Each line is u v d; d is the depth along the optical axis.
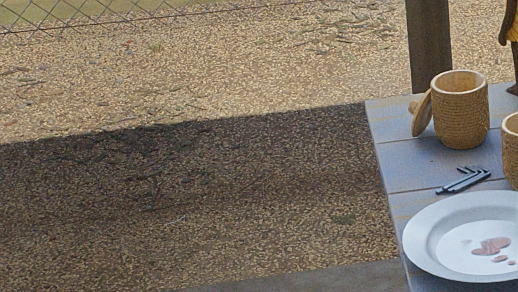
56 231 3.452
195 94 4.080
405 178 2.102
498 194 2.001
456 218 1.973
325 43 4.357
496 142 2.187
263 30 4.472
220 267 3.273
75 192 3.616
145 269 3.282
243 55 4.311
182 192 3.590
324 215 3.456
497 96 2.329
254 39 4.413
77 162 3.757
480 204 1.989
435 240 1.934
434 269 1.841
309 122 3.898
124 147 3.820
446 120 2.138
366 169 3.648
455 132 2.143
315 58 4.268
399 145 2.194
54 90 4.153
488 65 4.165
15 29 4.563
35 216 3.520
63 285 3.241
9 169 3.741
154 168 3.704
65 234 3.438
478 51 4.255
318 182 3.601
